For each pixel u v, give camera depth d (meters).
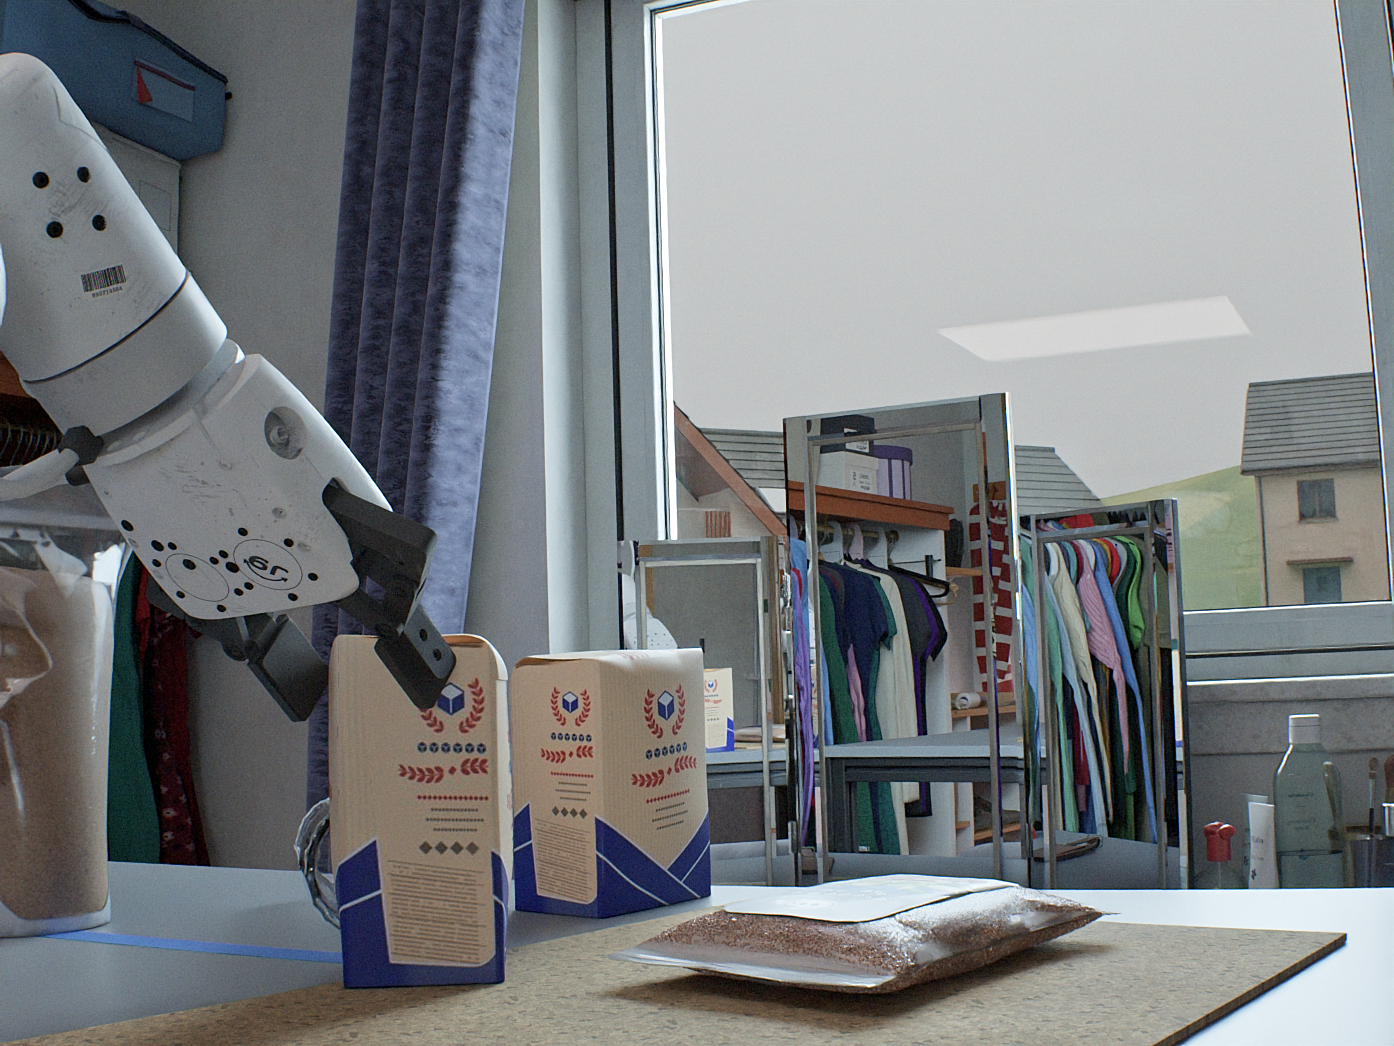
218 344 0.586
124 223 0.550
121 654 2.153
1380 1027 0.537
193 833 2.316
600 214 2.303
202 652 2.425
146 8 2.585
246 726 2.378
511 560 2.198
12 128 0.512
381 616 0.635
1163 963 0.664
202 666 2.423
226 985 0.700
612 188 2.301
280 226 2.418
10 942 0.819
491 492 2.219
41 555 0.886
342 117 2.382
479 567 2.219
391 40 2.138
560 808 0.911
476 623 2.215
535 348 2.205
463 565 2.143
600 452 2.276
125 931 0.861
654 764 0.927
